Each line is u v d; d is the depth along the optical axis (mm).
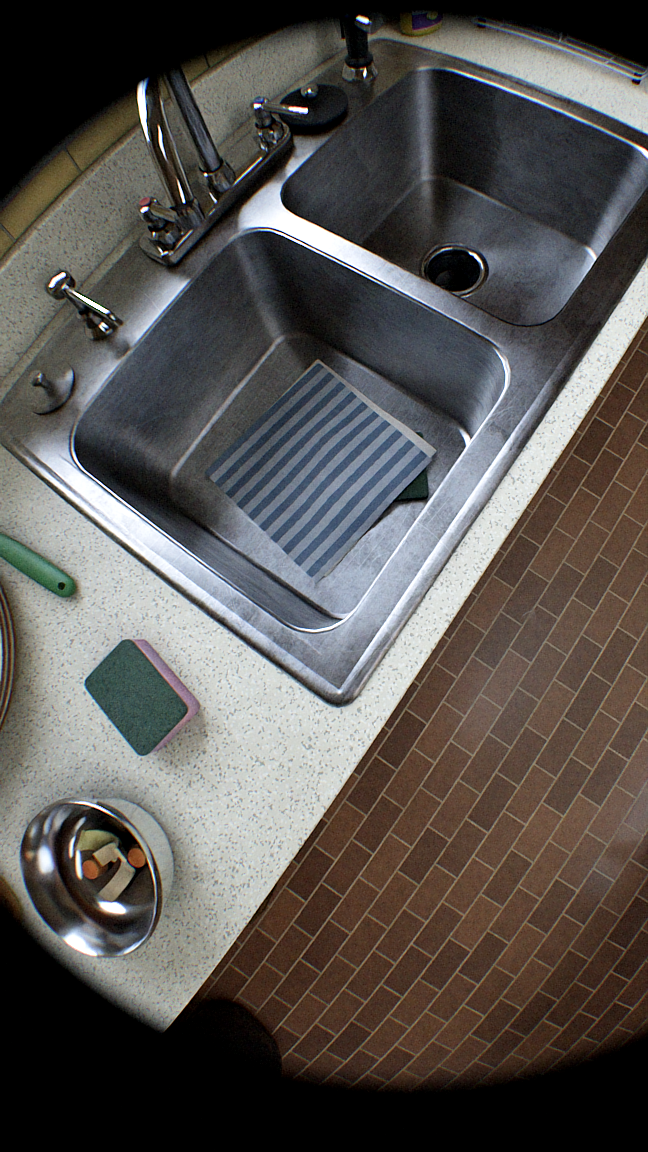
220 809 422
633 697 1295
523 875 1217
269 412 698
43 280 487
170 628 455
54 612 461
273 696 440
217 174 508
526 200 727
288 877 1234
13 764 433
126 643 421
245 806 422
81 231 490
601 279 510
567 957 1168
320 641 446
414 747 1290
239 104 550
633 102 573
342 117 572
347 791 1274
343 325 643
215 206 524
